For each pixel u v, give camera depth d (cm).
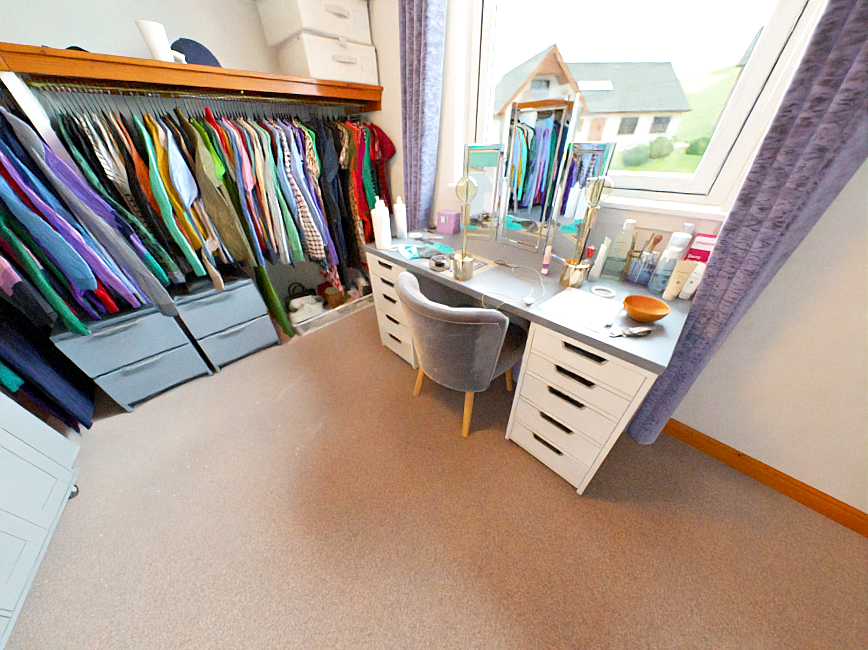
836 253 76.7
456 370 109.4
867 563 89.6
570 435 99.0
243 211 139.2
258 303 171.4
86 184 107.7
